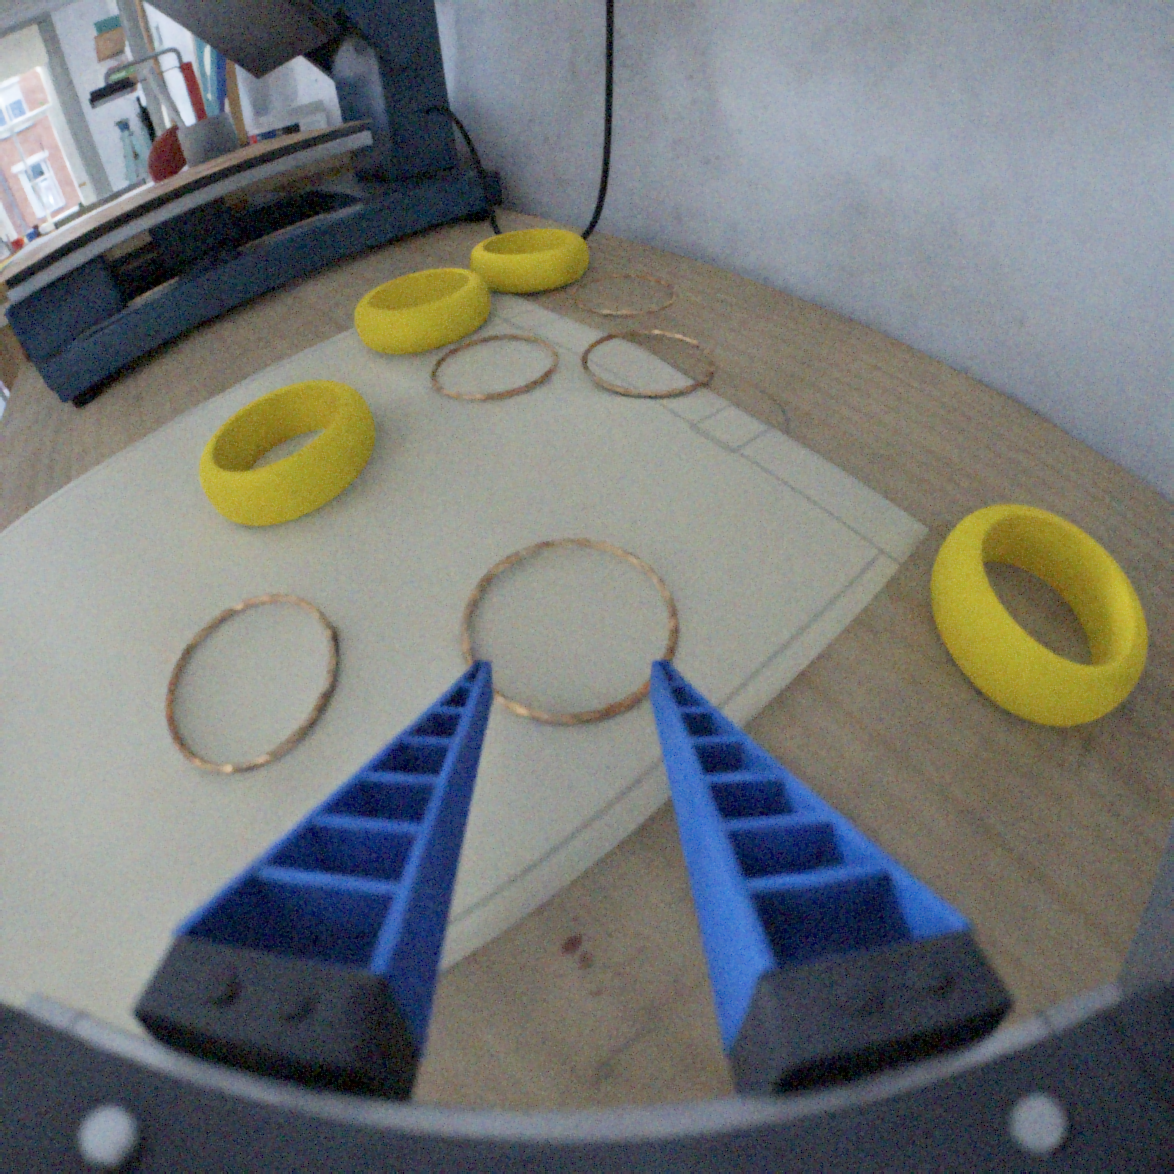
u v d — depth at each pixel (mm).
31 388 401
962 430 247
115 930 117
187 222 384
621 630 182
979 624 147
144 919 121
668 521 212
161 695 171
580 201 474
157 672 177
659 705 130
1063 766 138
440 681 173
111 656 182
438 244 459
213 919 55
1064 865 119
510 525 215
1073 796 131
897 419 252
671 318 325
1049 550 175
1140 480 238
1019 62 162
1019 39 154
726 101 305
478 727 121
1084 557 163
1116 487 219
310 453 209
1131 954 372
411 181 477
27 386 408
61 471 281
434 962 70
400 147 453
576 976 118
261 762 153
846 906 68
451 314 293
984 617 146
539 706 166
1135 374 213
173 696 169
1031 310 246
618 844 140
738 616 182
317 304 390
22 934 109
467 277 319
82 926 116
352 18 318
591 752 155
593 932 125
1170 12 91
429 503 226
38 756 153
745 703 162
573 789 149
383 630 186
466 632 179
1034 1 134
